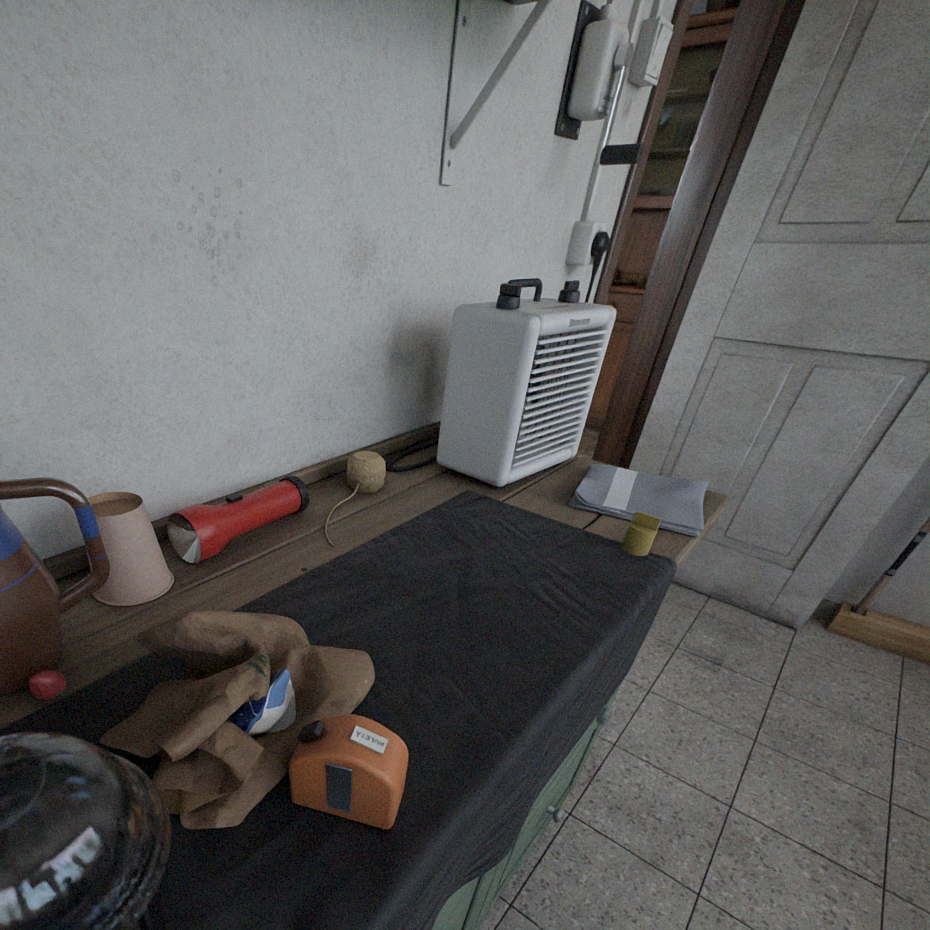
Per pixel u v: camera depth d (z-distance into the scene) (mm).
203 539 551
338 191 617
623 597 558
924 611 1847
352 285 690
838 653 1858
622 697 1637
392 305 759
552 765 551
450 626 510
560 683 448
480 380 708
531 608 540
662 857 1222
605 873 1186
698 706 1620
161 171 477
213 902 296
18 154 405
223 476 667
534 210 918
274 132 536
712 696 1658
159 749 331
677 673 1738
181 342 553
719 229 1647
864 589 1919
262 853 320
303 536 648
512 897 1135
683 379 1864
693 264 1755
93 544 398
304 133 559
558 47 795
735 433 1829
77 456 524
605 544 656
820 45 1397
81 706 409
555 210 966
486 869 501
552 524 694
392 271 732
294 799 342
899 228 1428
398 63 609
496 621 520
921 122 1343
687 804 1339
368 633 496
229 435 647
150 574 515
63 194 433
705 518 732
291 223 589
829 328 1573
